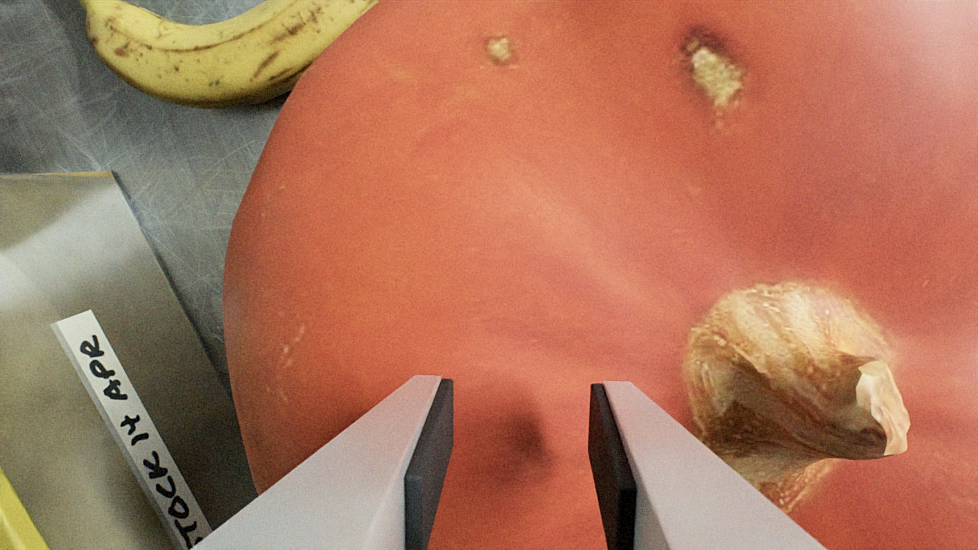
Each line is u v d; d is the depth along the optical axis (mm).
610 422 85
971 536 112
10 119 319
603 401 92
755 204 110
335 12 264
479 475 115
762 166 108
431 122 123
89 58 310
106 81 311
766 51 106
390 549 64
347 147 127
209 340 334
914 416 114
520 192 116
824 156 106
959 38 102
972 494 112
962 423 113
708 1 110
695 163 111
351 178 124
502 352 113
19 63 313
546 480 115
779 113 106
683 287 113
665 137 112
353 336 118
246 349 134
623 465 73
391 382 115
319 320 121
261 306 131
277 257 129
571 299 113
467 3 133
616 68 115
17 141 321
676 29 111
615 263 113
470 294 114
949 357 113
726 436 113
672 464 70
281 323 126
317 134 132
